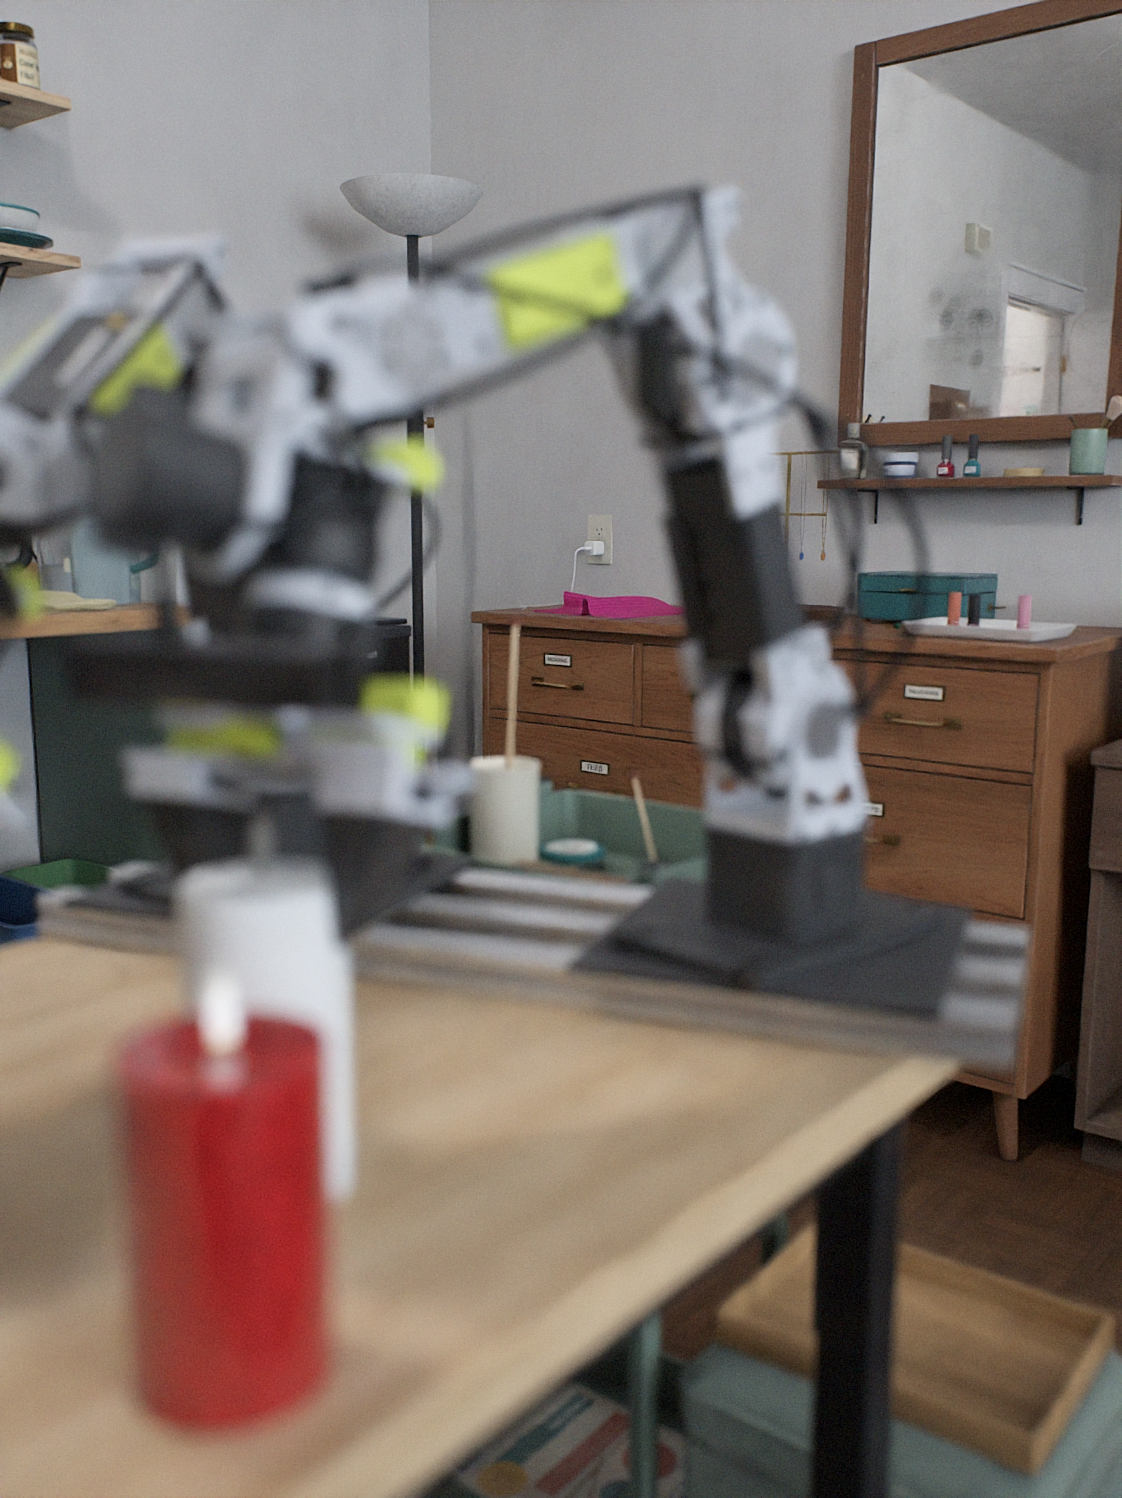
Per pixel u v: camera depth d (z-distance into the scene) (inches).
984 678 85.04
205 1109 17.93
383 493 24.95
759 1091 29.89
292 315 23.23
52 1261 23.08
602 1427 58.19
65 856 104.73
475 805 52.06
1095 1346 43.81
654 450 32.58
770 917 34.48
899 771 89.42
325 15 120.17
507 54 124.35
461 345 25.79
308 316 23.36
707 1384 44.77
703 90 112.41
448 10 127.95
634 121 116.88
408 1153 26.93
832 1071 31.00
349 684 22.18
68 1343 20.83
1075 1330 46.05
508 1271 22.77
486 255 128.86
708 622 33.69
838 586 110.44
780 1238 53.07
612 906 40.83
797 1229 81.00
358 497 24.30
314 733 24.39
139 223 108.24
